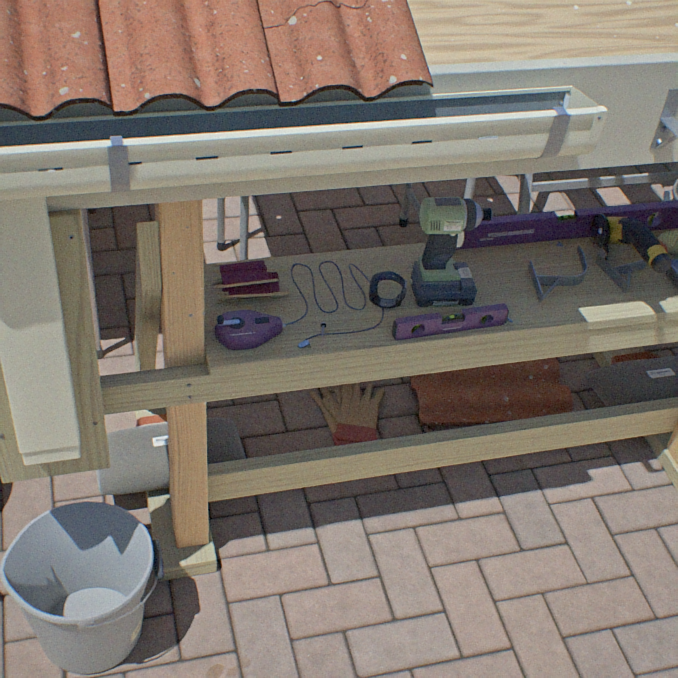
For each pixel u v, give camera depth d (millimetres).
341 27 1449
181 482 2064
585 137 1478
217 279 1969
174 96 1331
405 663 2106
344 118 1482
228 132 1331
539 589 2268
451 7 1578
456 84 1497
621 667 2141
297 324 1911
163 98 1330
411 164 1437
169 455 2084
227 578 2220
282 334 1887
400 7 1465
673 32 1636
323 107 1461
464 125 1405
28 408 1634
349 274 2034
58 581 2106
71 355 1648
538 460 2550
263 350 1851
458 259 2100
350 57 1428
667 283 2100
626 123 1629
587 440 2454
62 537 2052
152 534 2276
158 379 1810
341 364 1898
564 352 2041
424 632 2164
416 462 2338
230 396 1880
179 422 1943
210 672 2055
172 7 1400
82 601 2141
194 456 2020
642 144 1668
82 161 1294
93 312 2578
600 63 1541
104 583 2160
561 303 2022
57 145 1276
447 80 1488
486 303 2003
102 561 2120
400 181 1592
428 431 2594
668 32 1634
